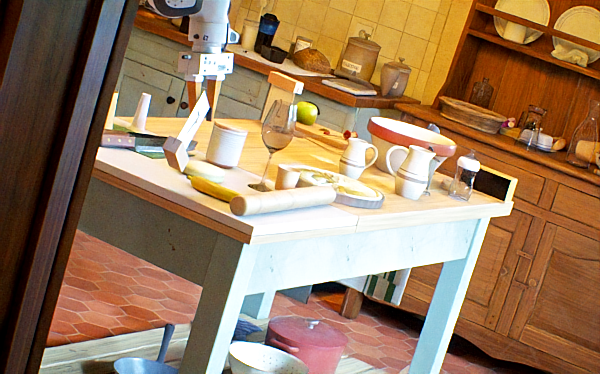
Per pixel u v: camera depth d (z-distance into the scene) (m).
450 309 4.909
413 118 6.351
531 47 6.561
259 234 3.562
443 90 6.529
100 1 1.926
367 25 6.935
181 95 6.730
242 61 6.535
